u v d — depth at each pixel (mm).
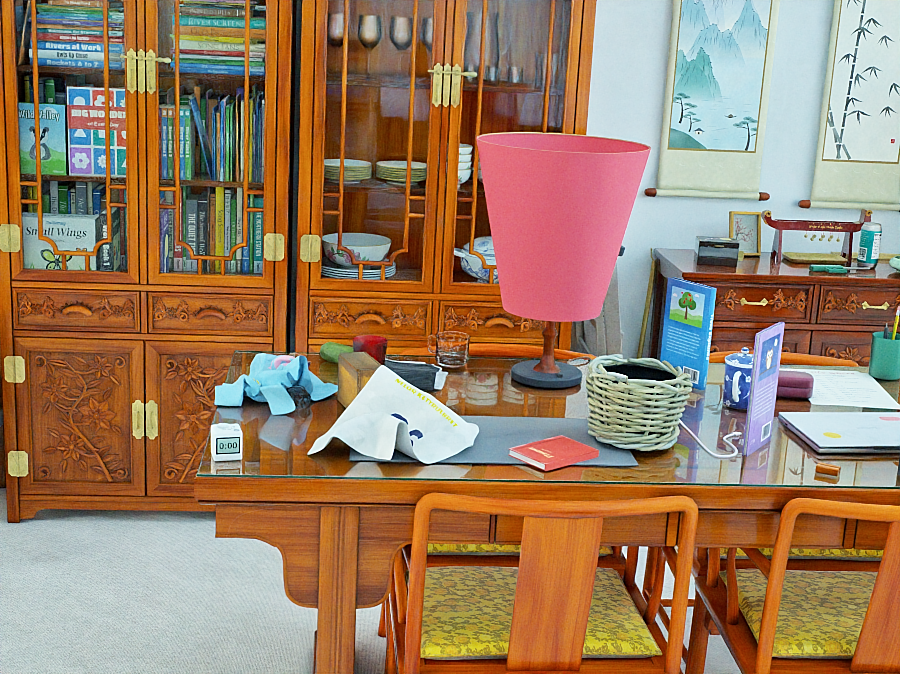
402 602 2676
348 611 2498
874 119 4404
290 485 2395
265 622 3578
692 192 4409
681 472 2531
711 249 4184
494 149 2846
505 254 2939
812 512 2445
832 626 2695
